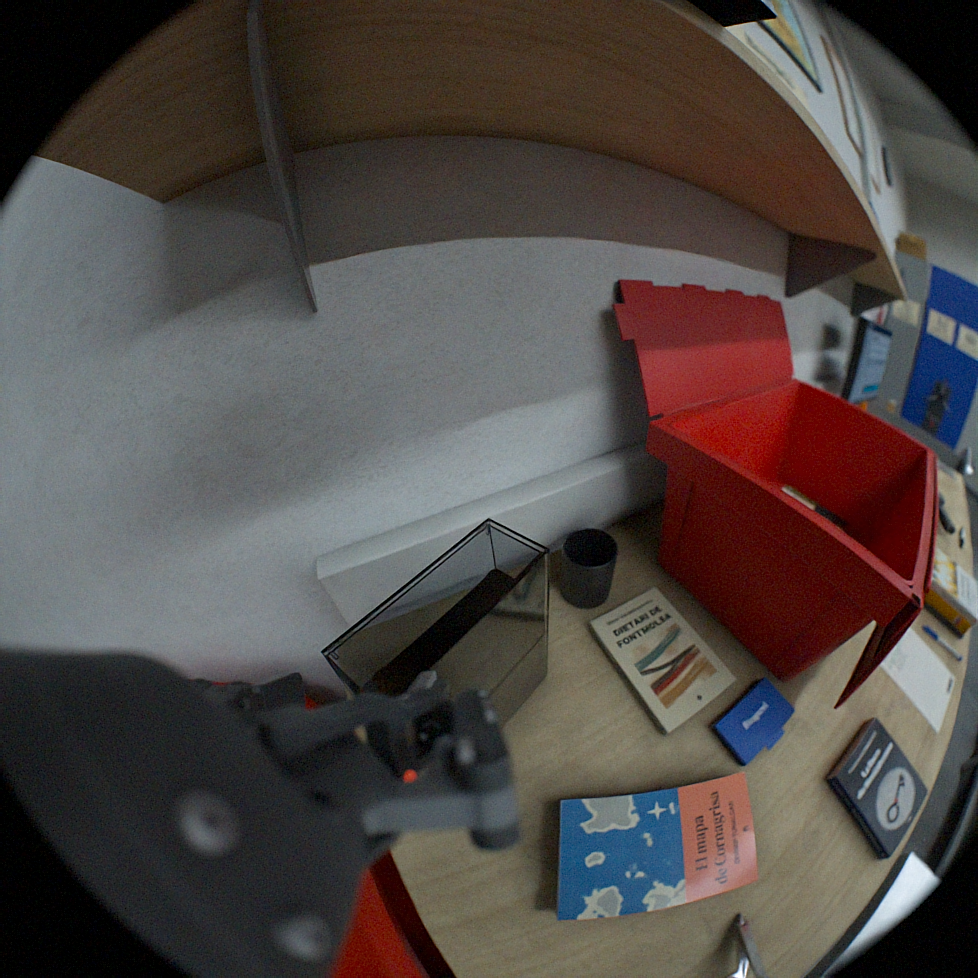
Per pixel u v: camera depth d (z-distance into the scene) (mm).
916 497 268
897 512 351
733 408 463
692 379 434
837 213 222
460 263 289
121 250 114
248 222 178
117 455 199
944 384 1001
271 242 199
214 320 208
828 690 290
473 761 54
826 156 108
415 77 102
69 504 171
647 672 375
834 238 343
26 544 125
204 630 345
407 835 239
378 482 376
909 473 362
